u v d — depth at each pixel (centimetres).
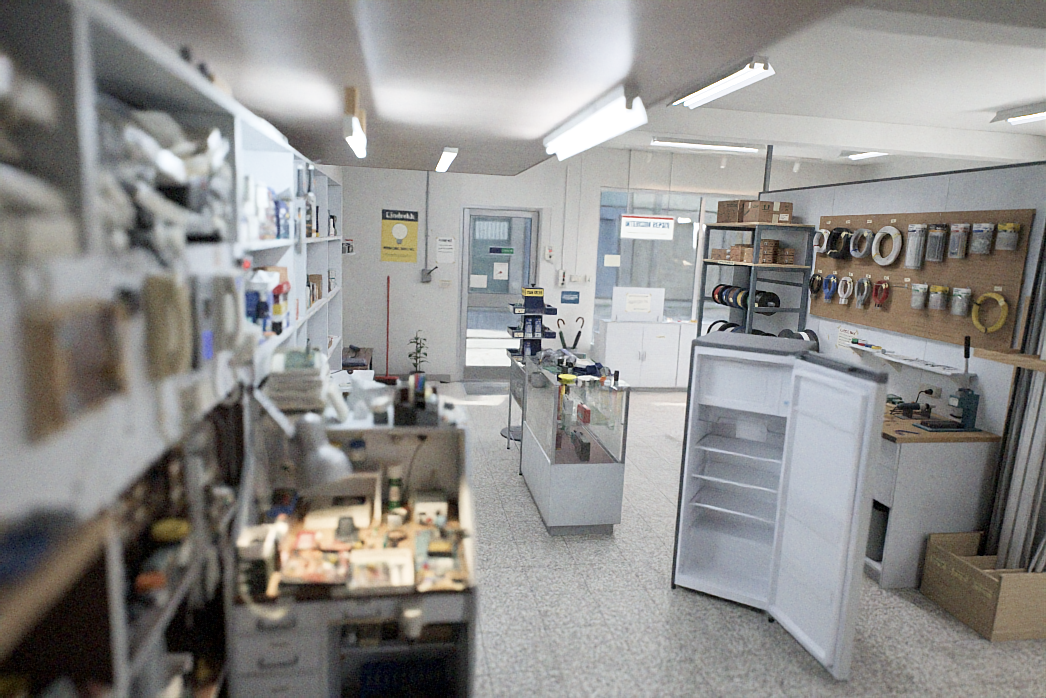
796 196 557.1
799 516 305.3
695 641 310.8
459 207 798.6
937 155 602.5
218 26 161.9
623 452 411.1
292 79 217.0
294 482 194.5
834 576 281.7
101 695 114.2
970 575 333.0
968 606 333.9
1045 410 327.8
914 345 425.6
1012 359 323.0
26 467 88.4
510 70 192.2
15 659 114.4
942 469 360.3
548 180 811.2
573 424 494.9
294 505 229.4
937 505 363.8
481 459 548.7
